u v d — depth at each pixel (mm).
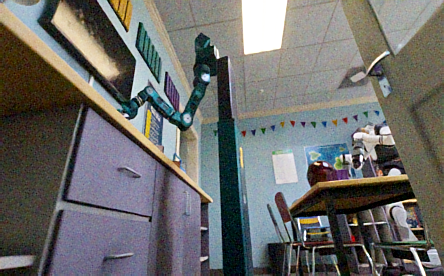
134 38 2005
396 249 945
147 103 2124
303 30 2828
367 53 919
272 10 2559
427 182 674
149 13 2404
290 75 3611
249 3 2467
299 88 3944
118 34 1616
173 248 1205
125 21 1795
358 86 3989
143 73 2128
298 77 3668
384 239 3254
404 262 2975
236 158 1076
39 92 580
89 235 597
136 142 897
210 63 1478
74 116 620
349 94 4203
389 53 743
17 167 582
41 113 645
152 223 979
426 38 653
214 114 4593
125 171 801
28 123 638
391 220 2037
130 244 790
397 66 766
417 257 830
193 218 1672
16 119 652
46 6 1089
